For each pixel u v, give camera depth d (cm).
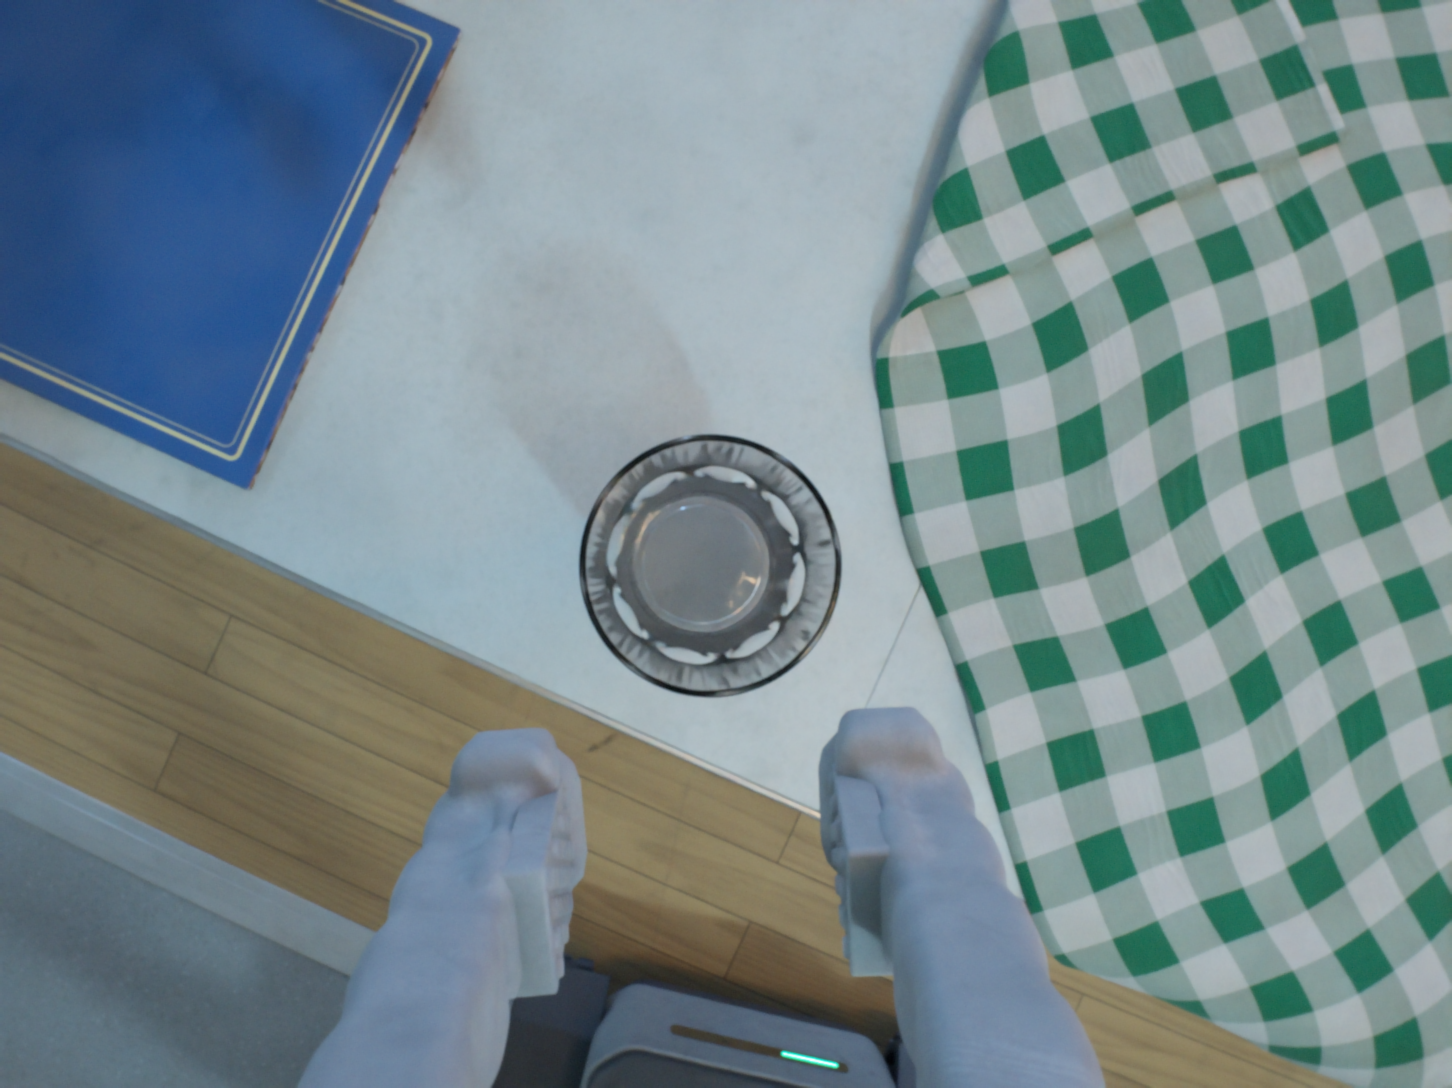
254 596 114.9
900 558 44.1
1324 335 45.2
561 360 43.5
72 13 42.1
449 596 43.1
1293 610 44.8
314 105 42.6
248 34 42.5
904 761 14.8
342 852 114.9
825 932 117.6
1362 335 45.3
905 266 44.3
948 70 44.6
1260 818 44.5
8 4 42.0
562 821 14.4
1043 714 44.1
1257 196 45.1
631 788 116.7
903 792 14.5
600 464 43.5
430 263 43.3
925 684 44.0
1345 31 45.5
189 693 114.3
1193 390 44.8
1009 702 43.9
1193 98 44.9
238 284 42.3
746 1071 94.1
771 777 43.6
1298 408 45.0
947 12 44.6
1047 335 44.5
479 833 14.1
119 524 114.2
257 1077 113.9
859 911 12.7
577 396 43.5
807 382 44.0
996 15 44.7
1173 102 44.8
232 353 42.3
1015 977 10.0
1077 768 44.2
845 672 43.9
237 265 42.3
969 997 9.6
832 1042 105.0
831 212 44.2
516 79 43.6
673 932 116.7
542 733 15.7
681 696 43.5
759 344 43.9
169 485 42.5
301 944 114.2
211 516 42.6
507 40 43.6
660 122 43.9
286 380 42.4
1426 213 45.6
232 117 42.4
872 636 43.9
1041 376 44.4
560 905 13.4
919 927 10.9
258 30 42.5
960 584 43.9
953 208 43.1
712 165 44.0
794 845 117.6
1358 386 45.2
